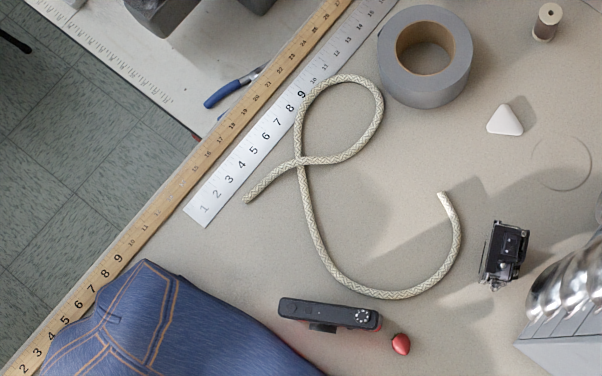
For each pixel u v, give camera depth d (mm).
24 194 1661
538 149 707
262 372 632
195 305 636
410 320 673
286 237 695
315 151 714
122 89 1713
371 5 746
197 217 700
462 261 684
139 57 897
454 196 699
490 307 673
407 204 698
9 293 1609
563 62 727
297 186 706
